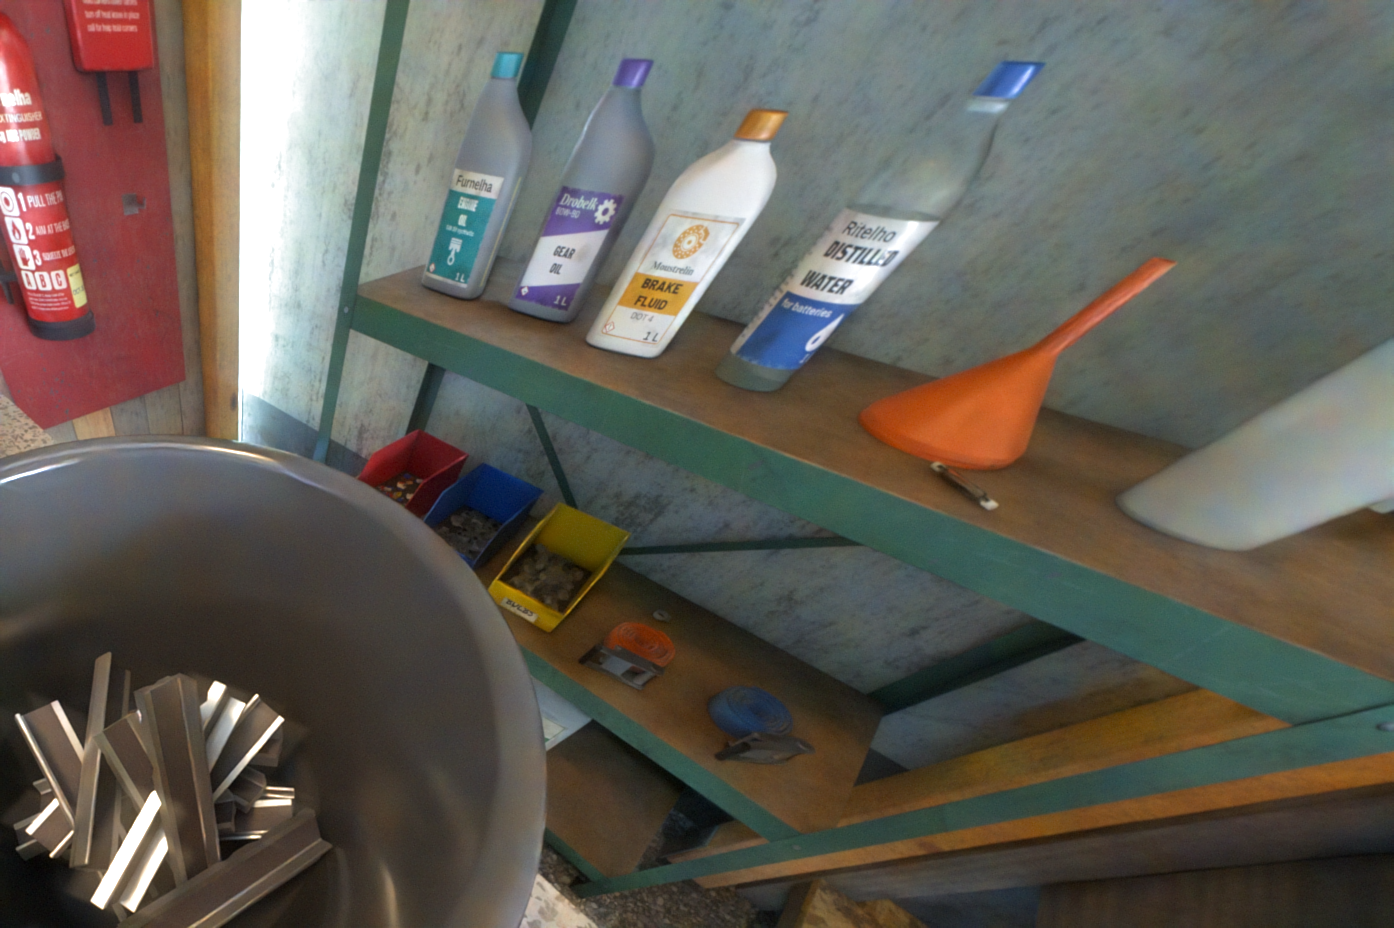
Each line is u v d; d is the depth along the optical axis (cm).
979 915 89.6
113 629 36.1
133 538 31.0
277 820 33.7
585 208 60.0
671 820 125.6
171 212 116.6
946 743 80.5
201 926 26.5
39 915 29.3
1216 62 43.2
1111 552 40.6
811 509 49.9
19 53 75.1
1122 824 65.8
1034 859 73.0
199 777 26.0
